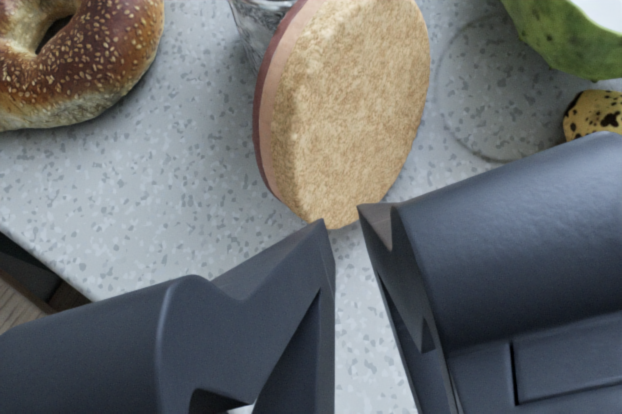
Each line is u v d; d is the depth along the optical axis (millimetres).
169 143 253
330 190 194
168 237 239
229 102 256
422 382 81
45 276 629
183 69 264
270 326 71
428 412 77
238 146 249
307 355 92
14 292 293
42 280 628
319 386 88
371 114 195
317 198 189
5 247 548
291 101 166
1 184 255
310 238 102
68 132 259
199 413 60
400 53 194
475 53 250
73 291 640
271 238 234
